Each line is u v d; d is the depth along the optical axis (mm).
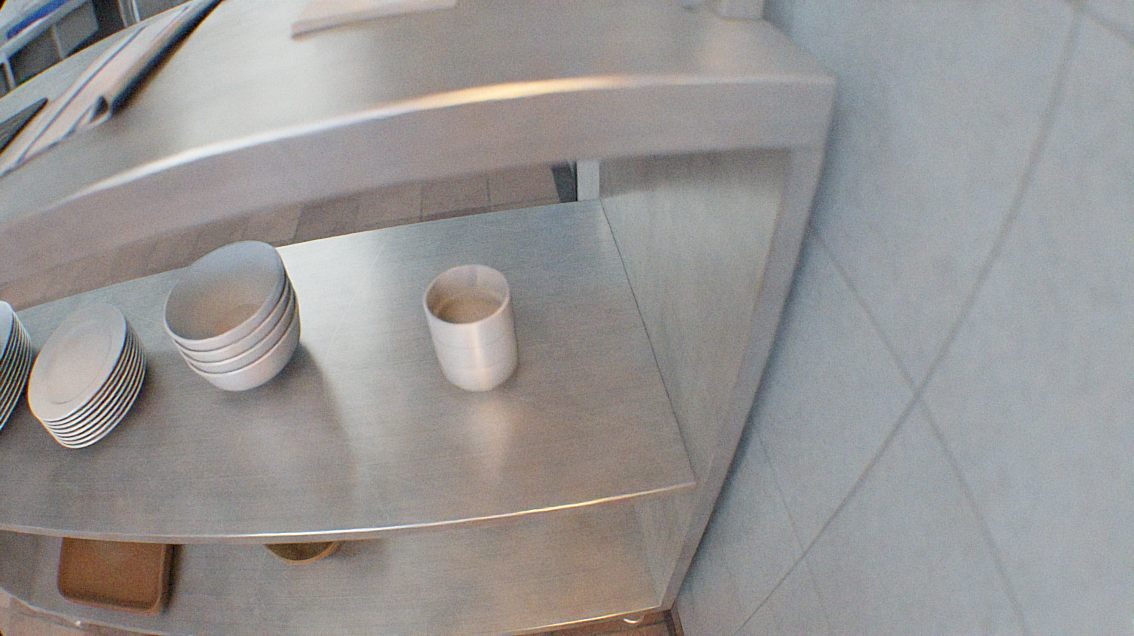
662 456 538
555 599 782
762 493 484
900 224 258
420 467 529
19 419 525
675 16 291
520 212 789
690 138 256
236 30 338
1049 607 158
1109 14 104
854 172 290
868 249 290
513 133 239
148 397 570
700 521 562
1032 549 175
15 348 539
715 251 400
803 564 407
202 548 793
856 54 261
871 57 249
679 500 592
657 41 261
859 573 323
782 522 444
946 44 193
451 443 547
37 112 314
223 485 501
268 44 298
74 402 473
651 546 780
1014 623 179
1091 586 136
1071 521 154
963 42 183
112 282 1532
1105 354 139
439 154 239
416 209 1709
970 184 202
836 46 277
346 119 218
